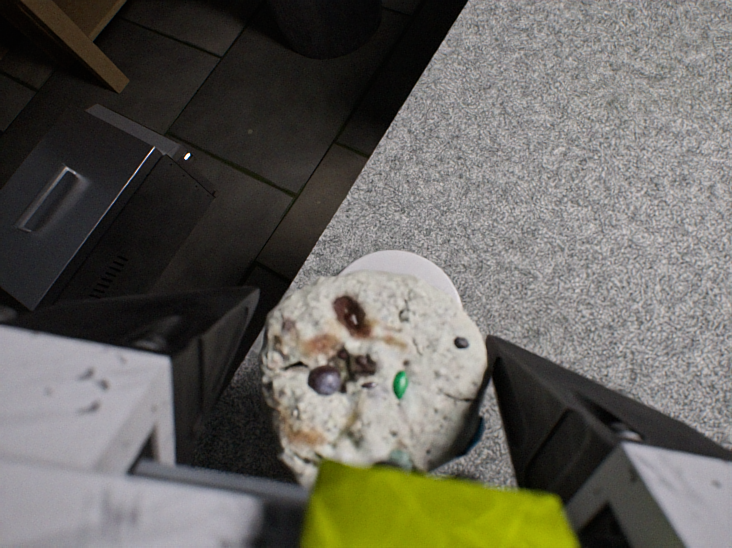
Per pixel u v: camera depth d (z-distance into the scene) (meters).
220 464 0.198
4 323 0.066
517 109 0.228
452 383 0.115
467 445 0.113
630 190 0.204
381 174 0.230
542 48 0.237
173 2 1.583
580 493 0.076
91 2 1.353
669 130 0.210
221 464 0.198
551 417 0.090
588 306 0.191
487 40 0.245
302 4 1.157
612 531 0.068
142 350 0.067
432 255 0.211
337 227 0.225
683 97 0.214
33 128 1.506
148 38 1.546
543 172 0.214
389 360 0.116
